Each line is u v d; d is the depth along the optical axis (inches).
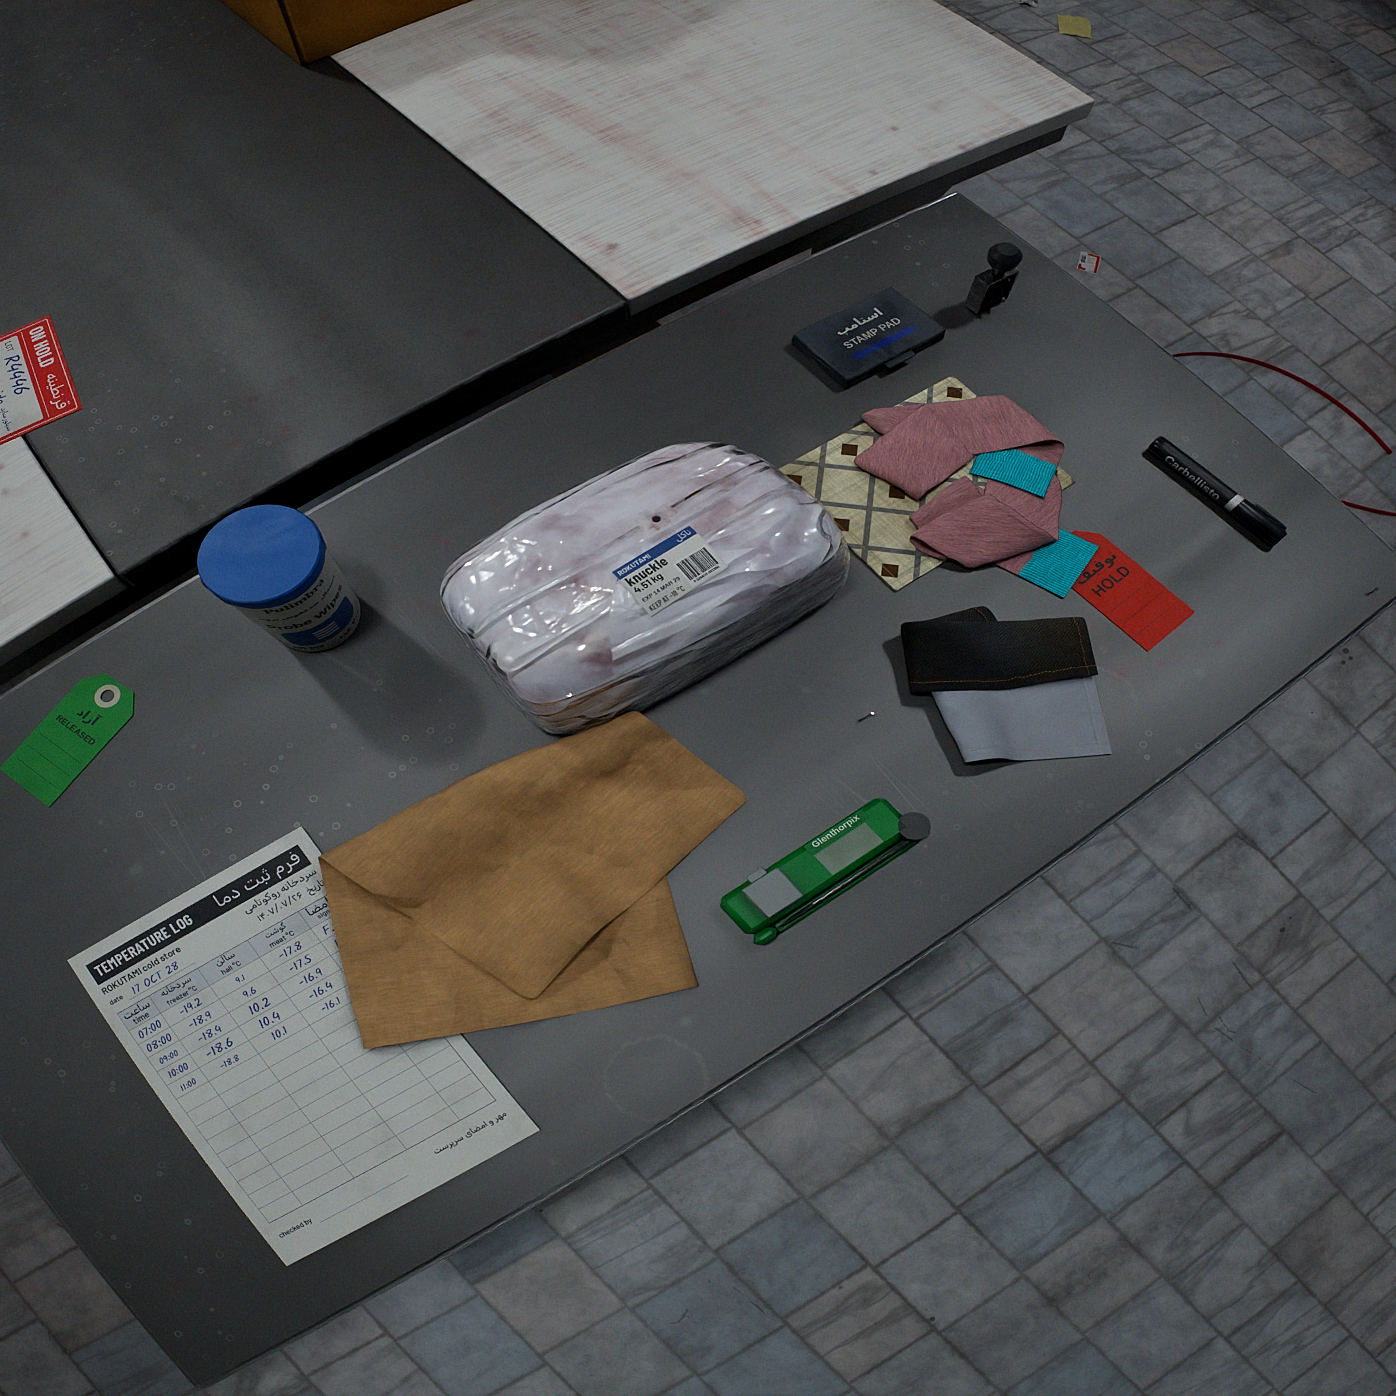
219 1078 28.77
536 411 36.05
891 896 31.08
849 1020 61.75
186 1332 26.45
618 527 28.99
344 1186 27.91
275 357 36.73
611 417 36.01
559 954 29.74
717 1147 59.27
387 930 30.15
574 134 40.53
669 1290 56.49
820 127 40.90
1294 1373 54.52
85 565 34.01
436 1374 54.44
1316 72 90.42
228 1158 28.03
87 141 40.71
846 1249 57.41
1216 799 66.33
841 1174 58.84
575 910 30.04
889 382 36.69
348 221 38.88
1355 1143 59.28
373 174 39.74
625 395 36.31
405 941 30.16
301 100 41.33
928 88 41.96
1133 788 32.22
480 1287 56.28
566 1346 55.25
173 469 35.21
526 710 30.13
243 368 36.57
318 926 30.27
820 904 30.78
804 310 37.65
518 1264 56.79
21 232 38.95
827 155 40.34
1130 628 33.87
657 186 39.58
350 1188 27.90
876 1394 54.52
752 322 37.42
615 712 31.14
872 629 33.71
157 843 31.11
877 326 36.67
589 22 43.12
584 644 28.43
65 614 33.94
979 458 35.55
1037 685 33.04
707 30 43.00
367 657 33.12
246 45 42.75
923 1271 56.99
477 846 30.62
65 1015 29.34
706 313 37.51
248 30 43.14
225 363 36.65
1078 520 35.11
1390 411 76.51
